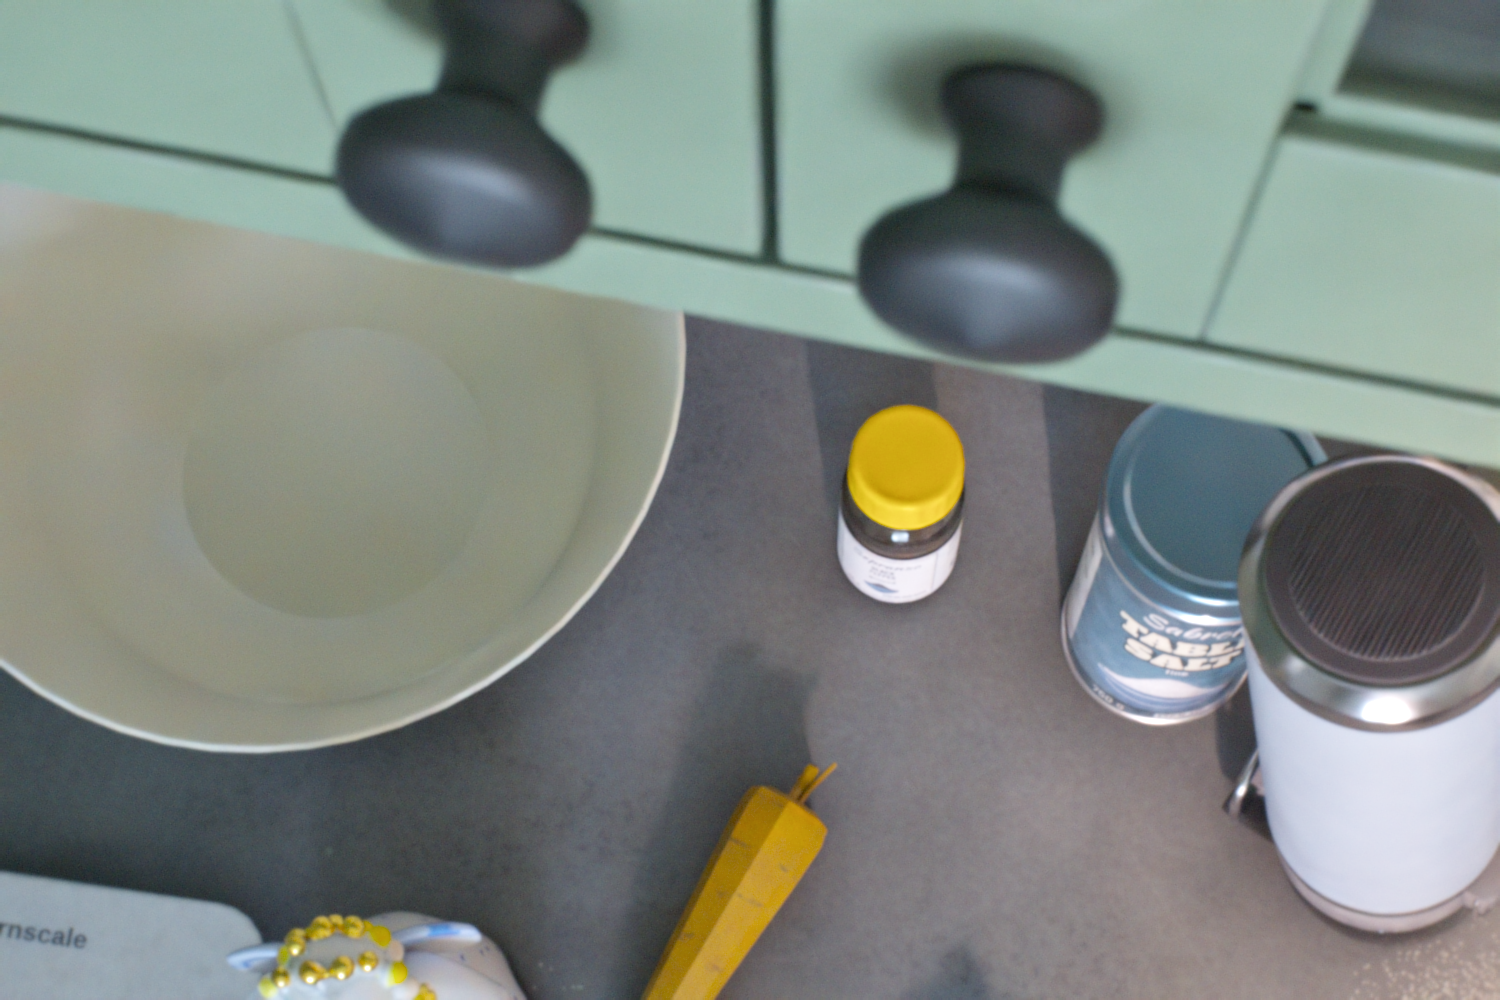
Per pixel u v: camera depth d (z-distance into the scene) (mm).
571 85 319
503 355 942
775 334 974
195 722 820
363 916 901
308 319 960
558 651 933
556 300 923
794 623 935
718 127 321
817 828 885
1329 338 342
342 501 938
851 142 317
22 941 881
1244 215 314
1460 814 759
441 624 904
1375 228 310
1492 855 839
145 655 879
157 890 905
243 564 931
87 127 362
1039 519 947
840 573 941
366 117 286
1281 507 695
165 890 905
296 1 313
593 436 905
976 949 895
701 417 963
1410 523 684
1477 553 675
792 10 290
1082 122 293
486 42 295
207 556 932
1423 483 688
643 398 861
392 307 957
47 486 902
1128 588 809
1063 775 915
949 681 927
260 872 907
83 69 344
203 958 879
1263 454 795
